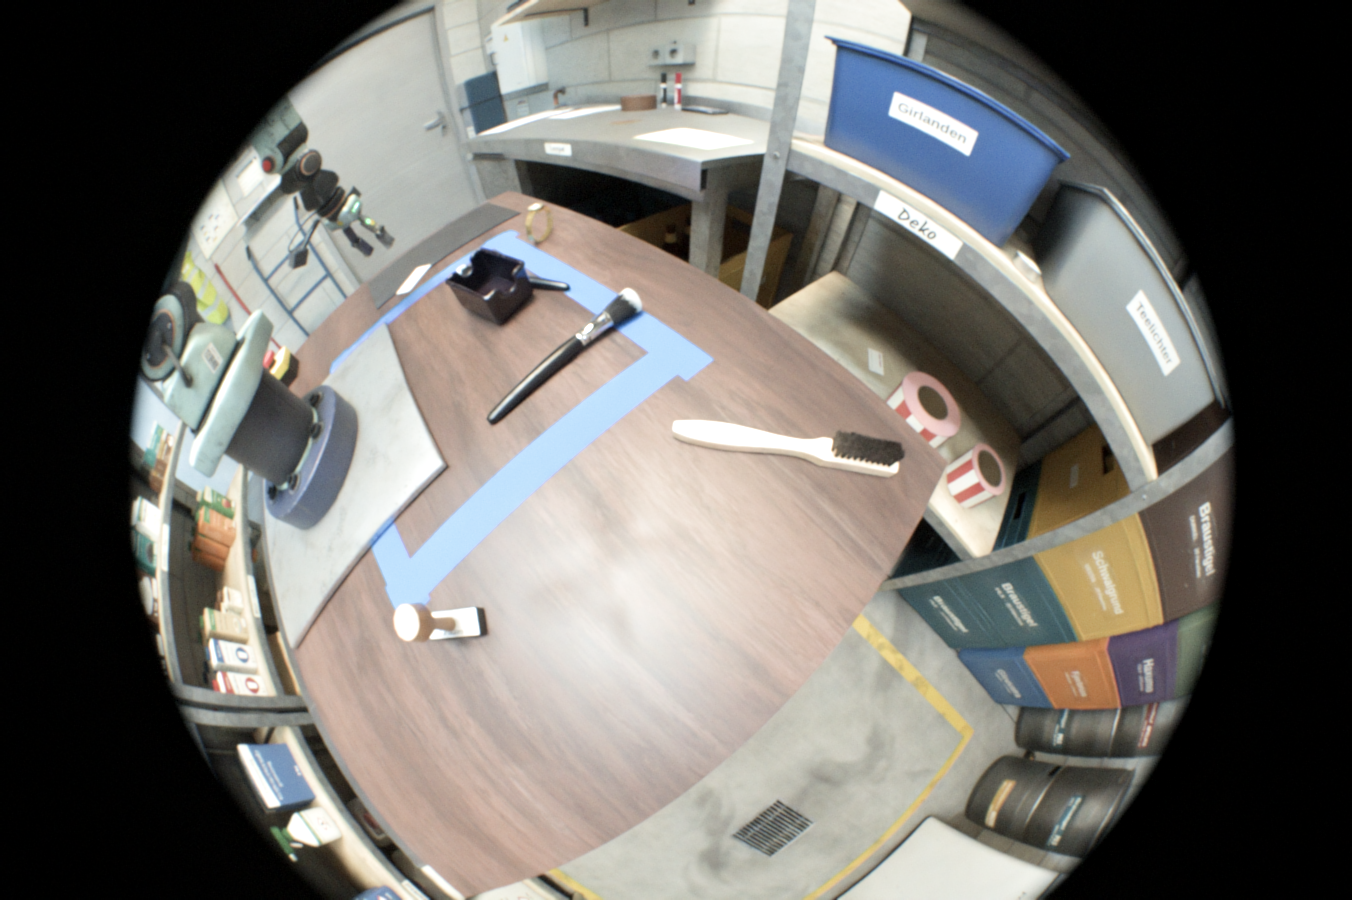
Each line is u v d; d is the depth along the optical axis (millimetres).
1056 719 497
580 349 315
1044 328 197
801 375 310
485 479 261
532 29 349
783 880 555
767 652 218
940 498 522
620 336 322
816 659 216
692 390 298
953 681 840
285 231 519
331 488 226
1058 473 441
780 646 220
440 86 596
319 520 223
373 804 123
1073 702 374
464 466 265
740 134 410
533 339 321
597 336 322
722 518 255
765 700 205
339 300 1185
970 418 598
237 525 416
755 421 288
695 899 524
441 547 237
